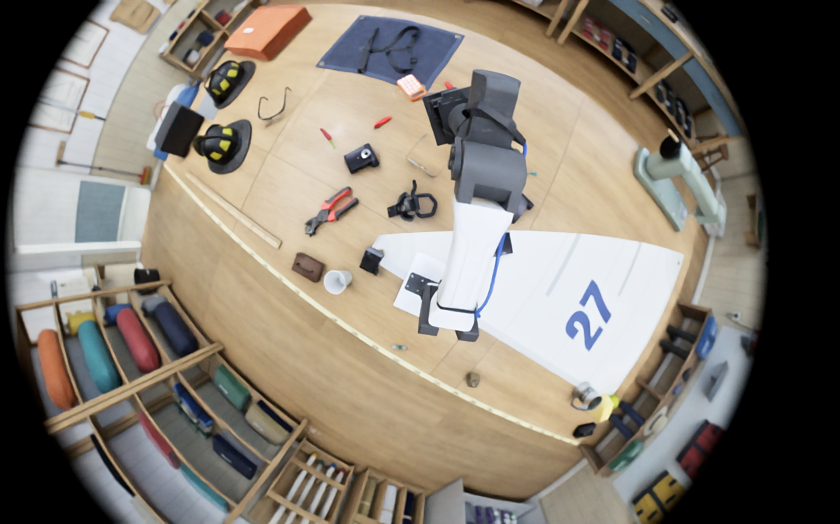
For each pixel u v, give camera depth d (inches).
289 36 31.64
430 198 29.08
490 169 7.35
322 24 30.63
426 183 29.58
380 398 59.05
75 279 37.39
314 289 33.59
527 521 39.67
